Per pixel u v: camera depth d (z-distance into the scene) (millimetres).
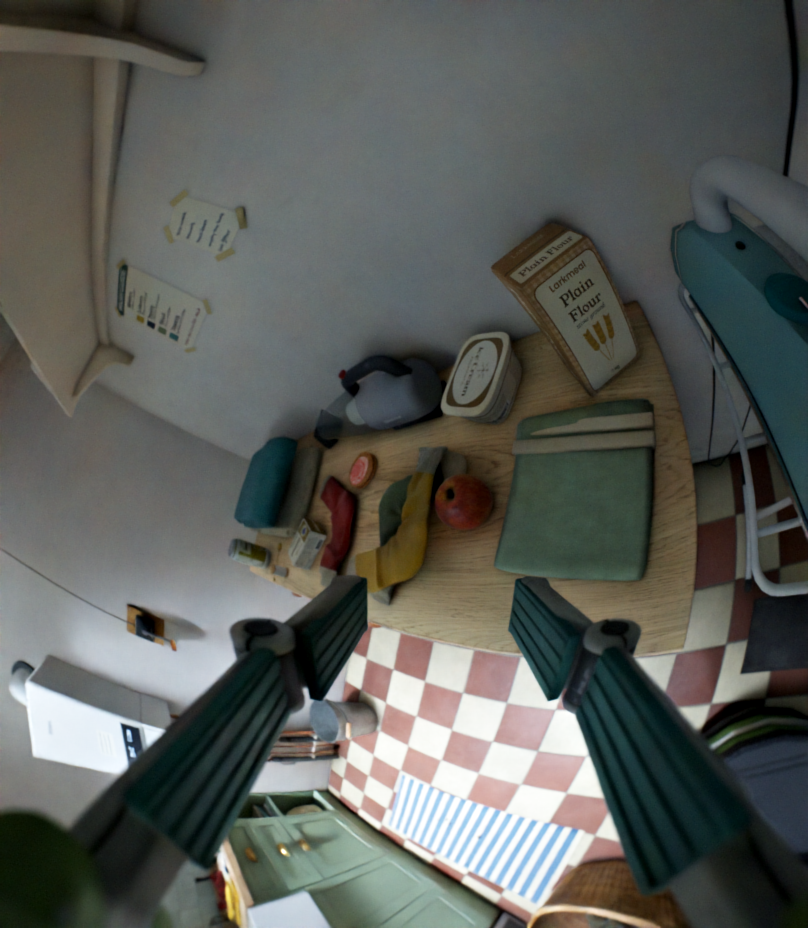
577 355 290
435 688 1070
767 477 358
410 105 139
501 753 687
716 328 114
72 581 600
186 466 1166
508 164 200
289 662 61
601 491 292
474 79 88
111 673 579
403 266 398
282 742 1007
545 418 373
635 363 301
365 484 632
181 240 316
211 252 364
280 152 202
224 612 1144
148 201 207
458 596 389
